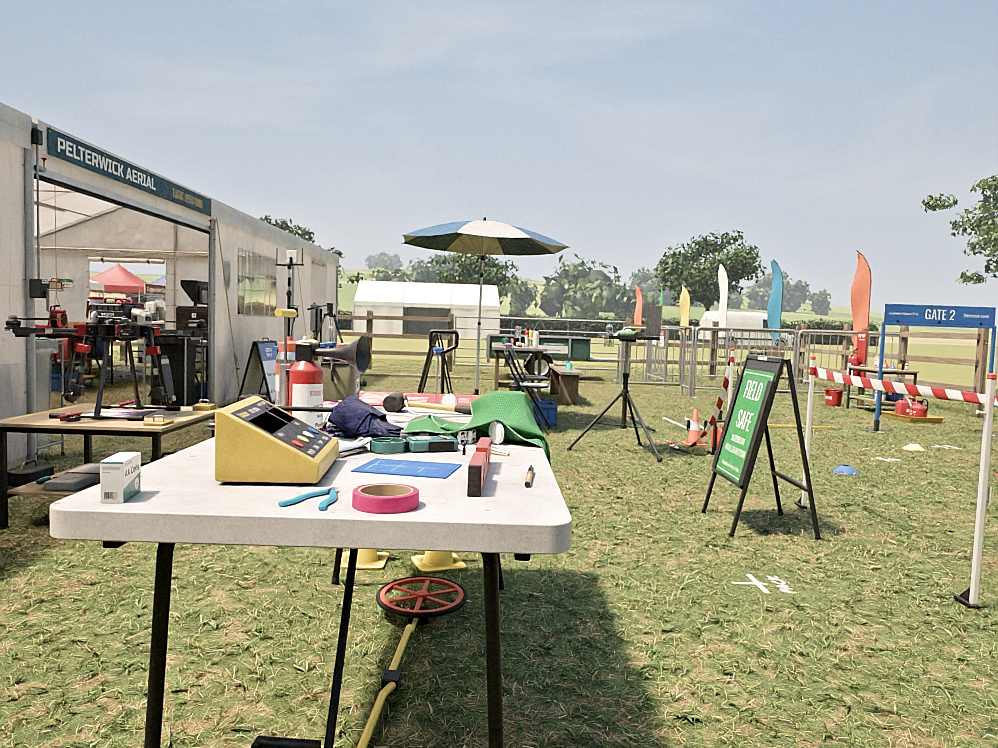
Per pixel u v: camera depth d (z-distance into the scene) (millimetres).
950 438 7497
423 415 1965
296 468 1199
